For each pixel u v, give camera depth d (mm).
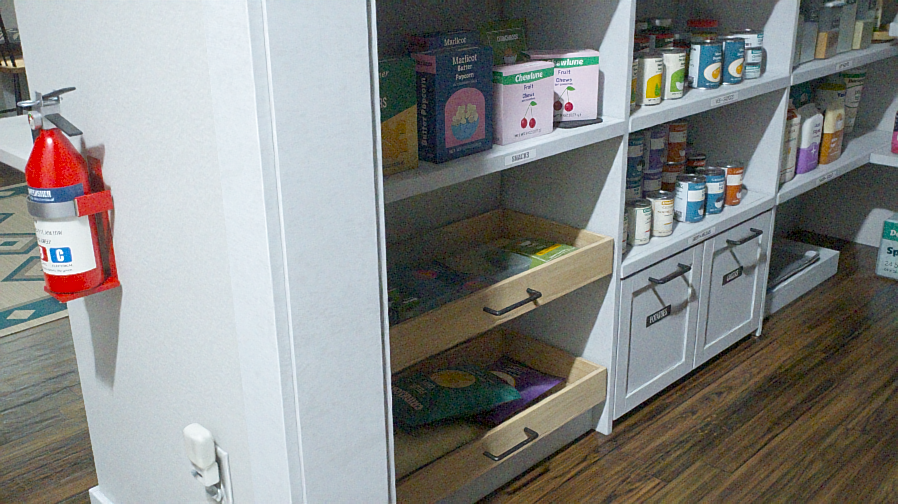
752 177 2580
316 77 1034
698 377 2467
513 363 2217
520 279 1805
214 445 1336
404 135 1538
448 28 1988
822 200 3508
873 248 3389
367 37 1073
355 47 1064
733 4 2488
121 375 1540
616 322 2103
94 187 1406
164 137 1207
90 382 1659
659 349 2297
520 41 1966
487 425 1995
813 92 3405
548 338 2256
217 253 1184
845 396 2360
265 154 1017
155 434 1499
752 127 2541
